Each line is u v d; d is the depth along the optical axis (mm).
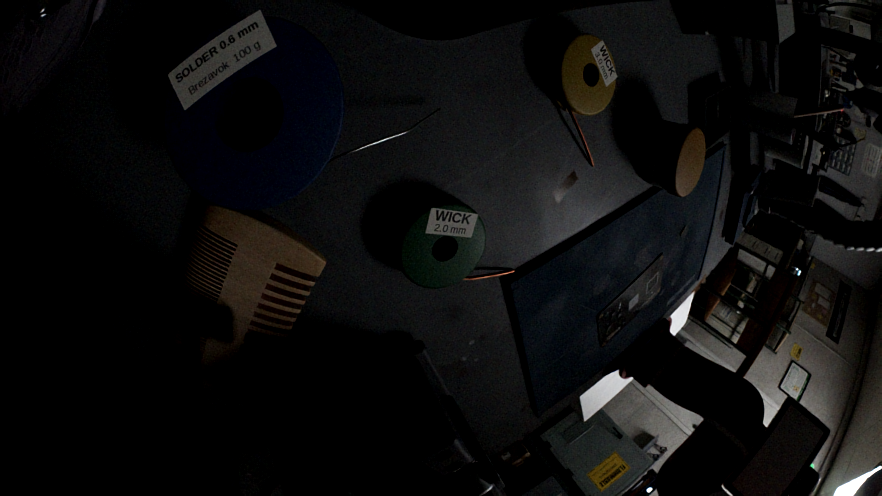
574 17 119
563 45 114
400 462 81
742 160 296
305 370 138
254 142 79
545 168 151
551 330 214
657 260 251
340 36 85
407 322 154
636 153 180
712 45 175
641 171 183
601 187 177
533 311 193
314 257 109
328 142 74
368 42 91
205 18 58
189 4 52
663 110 176
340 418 122
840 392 1336
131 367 78
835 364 1577
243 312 101
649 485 1608
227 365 106
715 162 243
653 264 250
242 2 62
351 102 99
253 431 103
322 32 82
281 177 72
